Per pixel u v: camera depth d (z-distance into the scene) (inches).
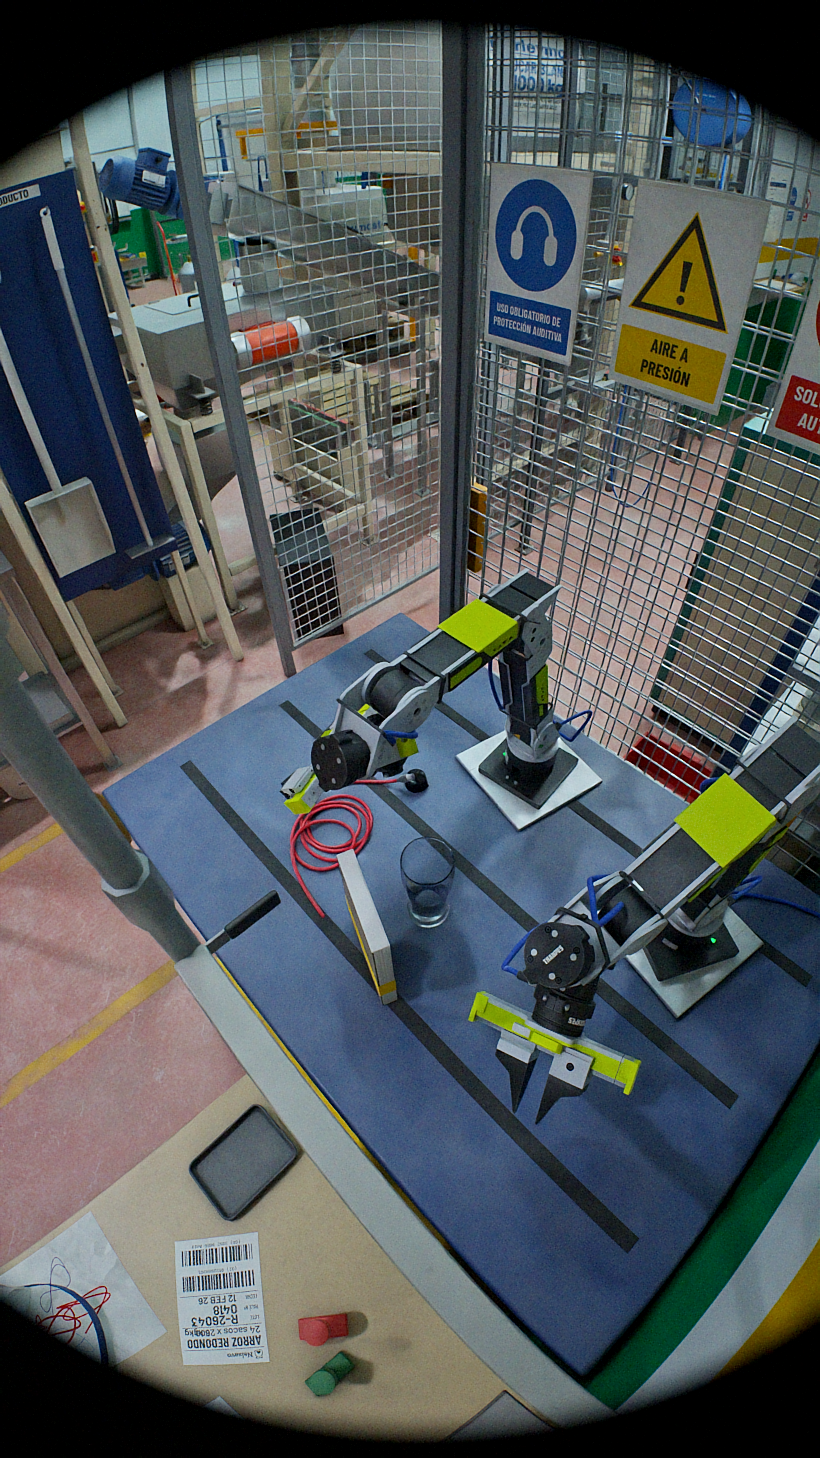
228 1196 27.72
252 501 79.25
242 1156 28.96
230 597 112.87
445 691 28.54
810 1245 18.82
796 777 23.92
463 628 29.52
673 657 87.15
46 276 61.29
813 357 25.82
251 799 45.41
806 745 24.16
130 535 87.22
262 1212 27.43
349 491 127.79
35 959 70.92
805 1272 17.47
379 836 43.22
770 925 38.39
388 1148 30.61
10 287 59.34
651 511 37.98
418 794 45.58
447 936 38.37
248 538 132.32
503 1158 30.23
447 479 49.23
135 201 75.78
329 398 171.64
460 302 39.21
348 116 96.03
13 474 71.29
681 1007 34.79
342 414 163.99
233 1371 22.62
